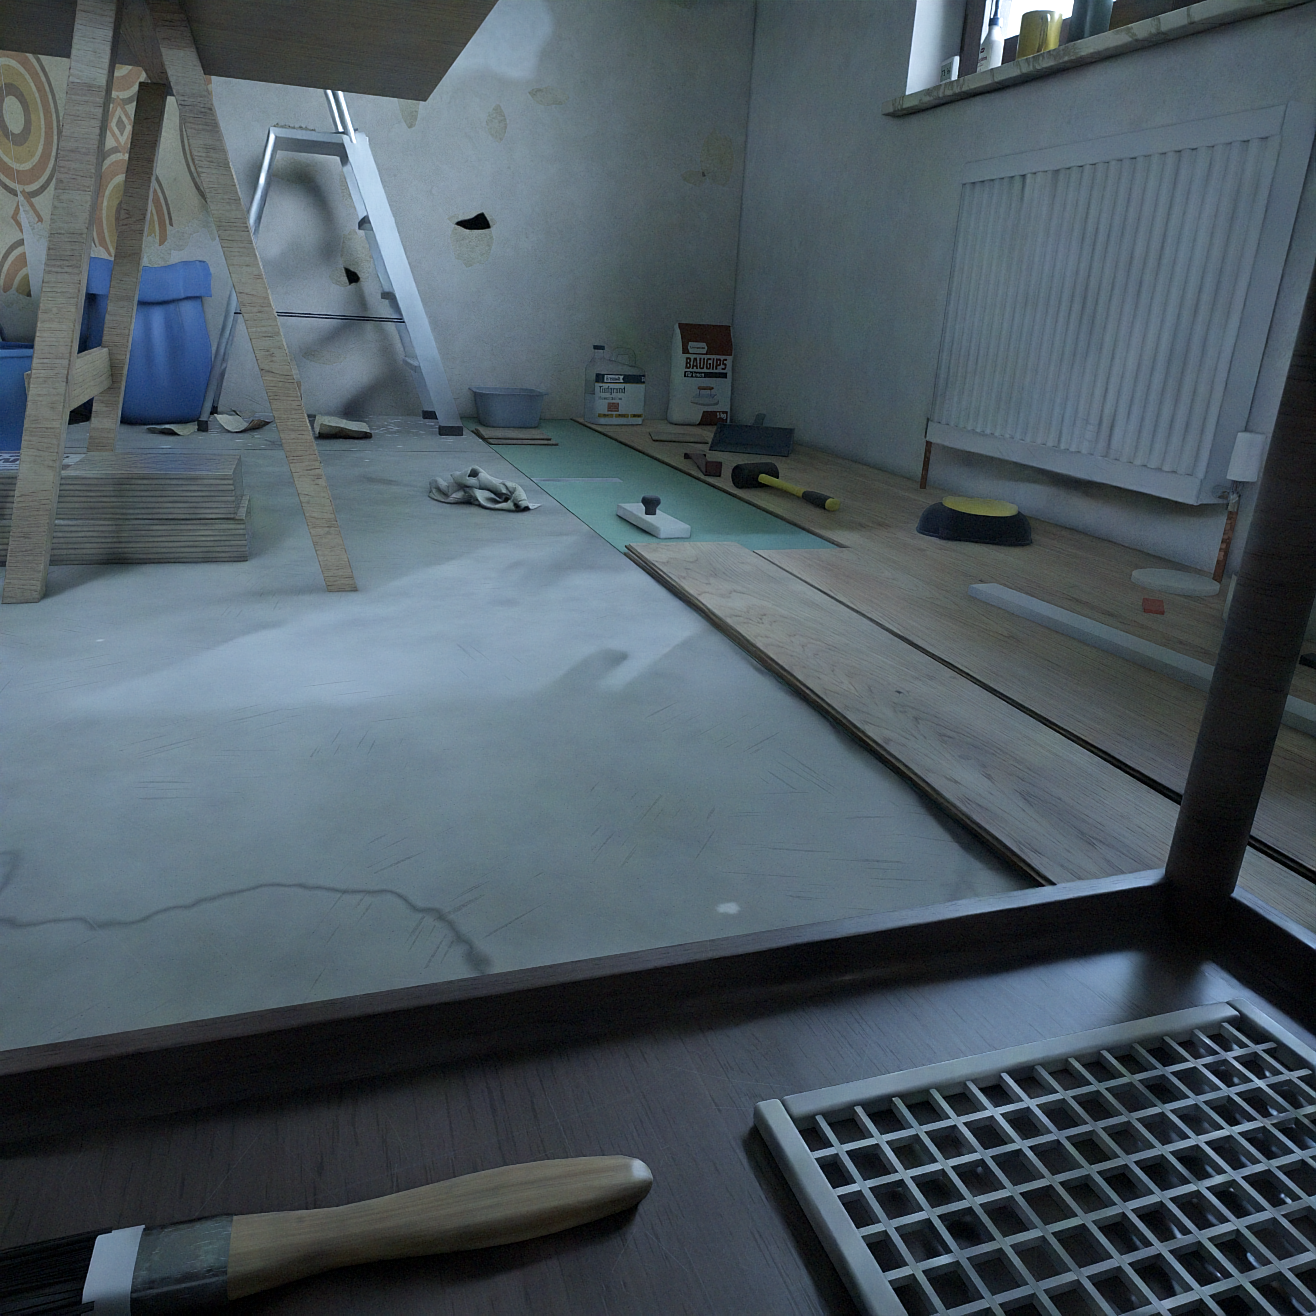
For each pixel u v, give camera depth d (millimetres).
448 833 771
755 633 1247
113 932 631
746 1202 314
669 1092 356
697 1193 316
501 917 670
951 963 436
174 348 2780
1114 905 464
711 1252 297
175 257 3032
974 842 805
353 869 715
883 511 2146
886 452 2734
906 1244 303
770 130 3283
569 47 3196
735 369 3647
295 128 2784
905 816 841
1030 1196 319
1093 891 459
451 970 614
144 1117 332
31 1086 322
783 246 3240
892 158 2632
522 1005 374
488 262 3322
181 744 892
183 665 1075
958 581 1592
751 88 3399
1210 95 1721
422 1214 289
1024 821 809
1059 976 434
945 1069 364
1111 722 1048
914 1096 355
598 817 808
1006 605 1443
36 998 569
